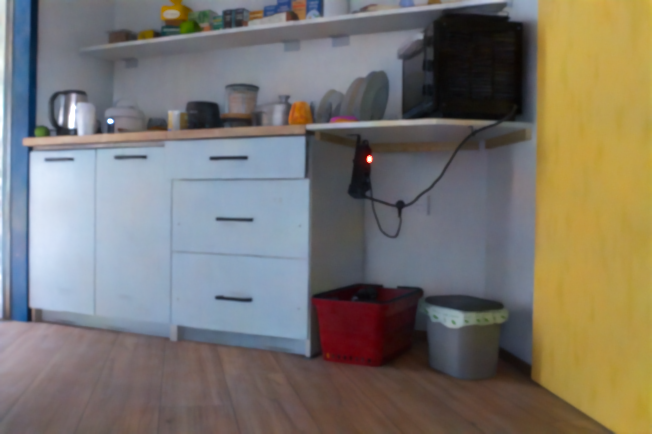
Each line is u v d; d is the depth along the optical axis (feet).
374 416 5.626
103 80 10.993
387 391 6.397
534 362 6.739
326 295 7.924
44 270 9.516
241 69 10.109
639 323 4.854
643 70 4.835
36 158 9.569
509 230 7.705
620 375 5.099
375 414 5.681
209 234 8.256
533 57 7.054
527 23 7.218
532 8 7.081
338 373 7.066
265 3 9.919
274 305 7.863
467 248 8.638
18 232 9.709
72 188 9.260
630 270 4.990
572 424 5.437
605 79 5.389
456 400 6.116
